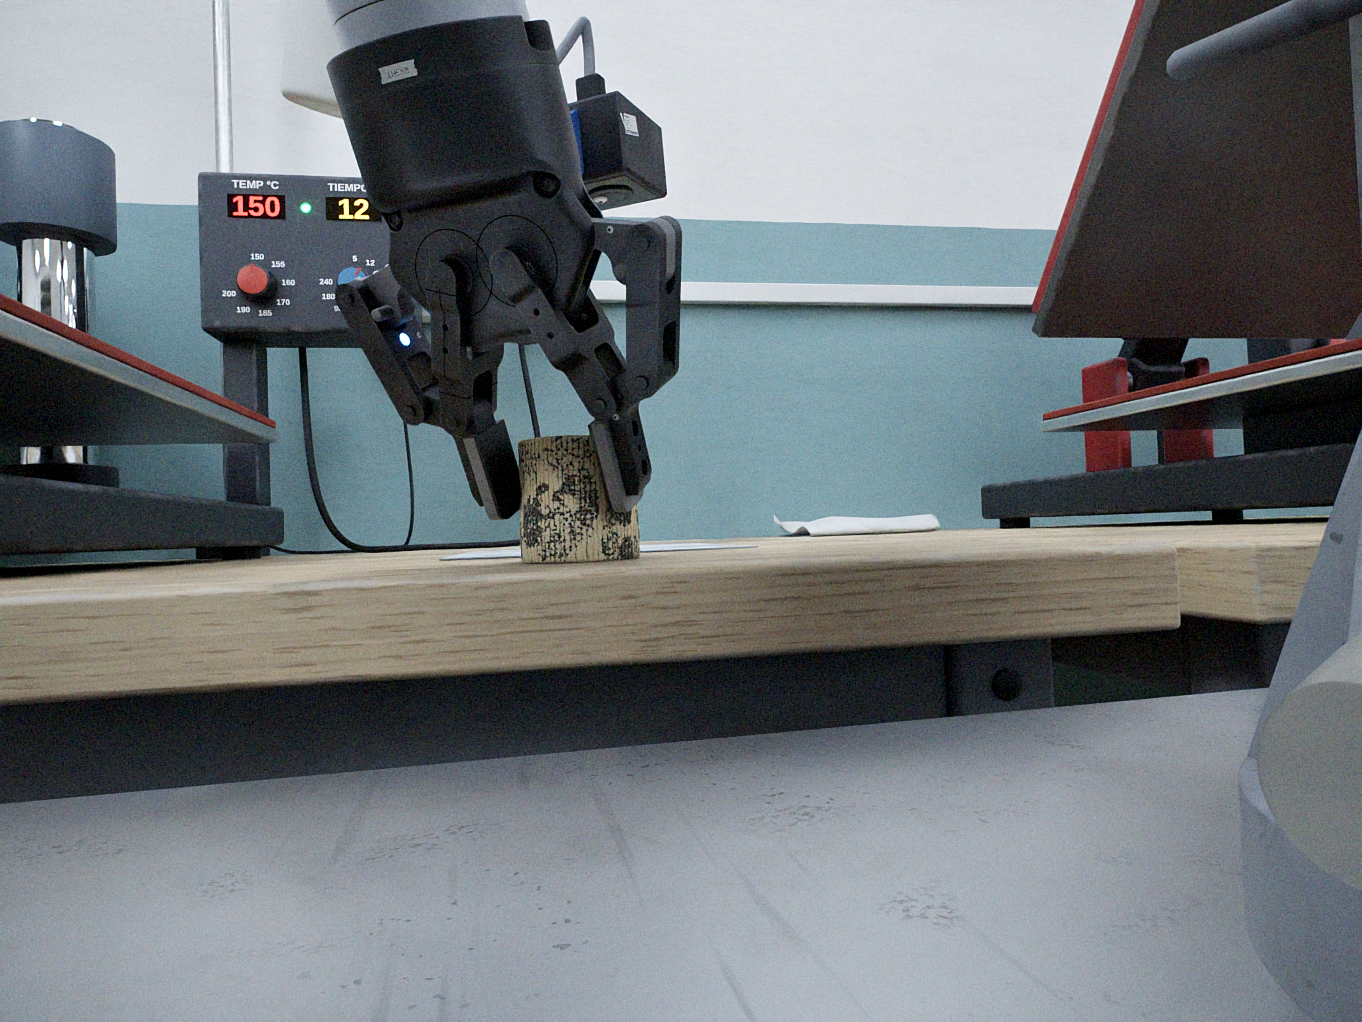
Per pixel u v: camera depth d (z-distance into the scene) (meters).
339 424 1.038
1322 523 0.584
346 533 1.036
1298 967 0.109
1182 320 0.907
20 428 0.634
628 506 0.332
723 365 1.125
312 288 0.801
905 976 0.120
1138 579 0.292
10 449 0.974
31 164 0.745
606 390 0.308
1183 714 0.270
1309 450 0.610
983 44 1.205
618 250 0.293
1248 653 0.342
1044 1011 0.110
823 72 1.162
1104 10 1.241
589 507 0.336
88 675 0.235
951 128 1.193
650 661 0.263
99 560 0.987
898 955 0.126
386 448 1.047
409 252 0.311
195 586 0.245
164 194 1.011
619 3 1.114
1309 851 0.069
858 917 0.139
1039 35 1.221
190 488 1.006
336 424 1.037
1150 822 0.177
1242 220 0.848
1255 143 0.802
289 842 0.184
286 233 0.799
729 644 0.266
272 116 1.035
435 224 0.303
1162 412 0.755
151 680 0.237
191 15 1.022
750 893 0.149
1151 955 0.123
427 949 0.133
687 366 1.116
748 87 1.142
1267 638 0.335
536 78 0.273
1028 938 0.130
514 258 0.290
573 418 1.088
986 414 1.189
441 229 0.303
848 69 1.168
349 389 1.041
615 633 0.260
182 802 0.216
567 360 0.303
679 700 0.299
